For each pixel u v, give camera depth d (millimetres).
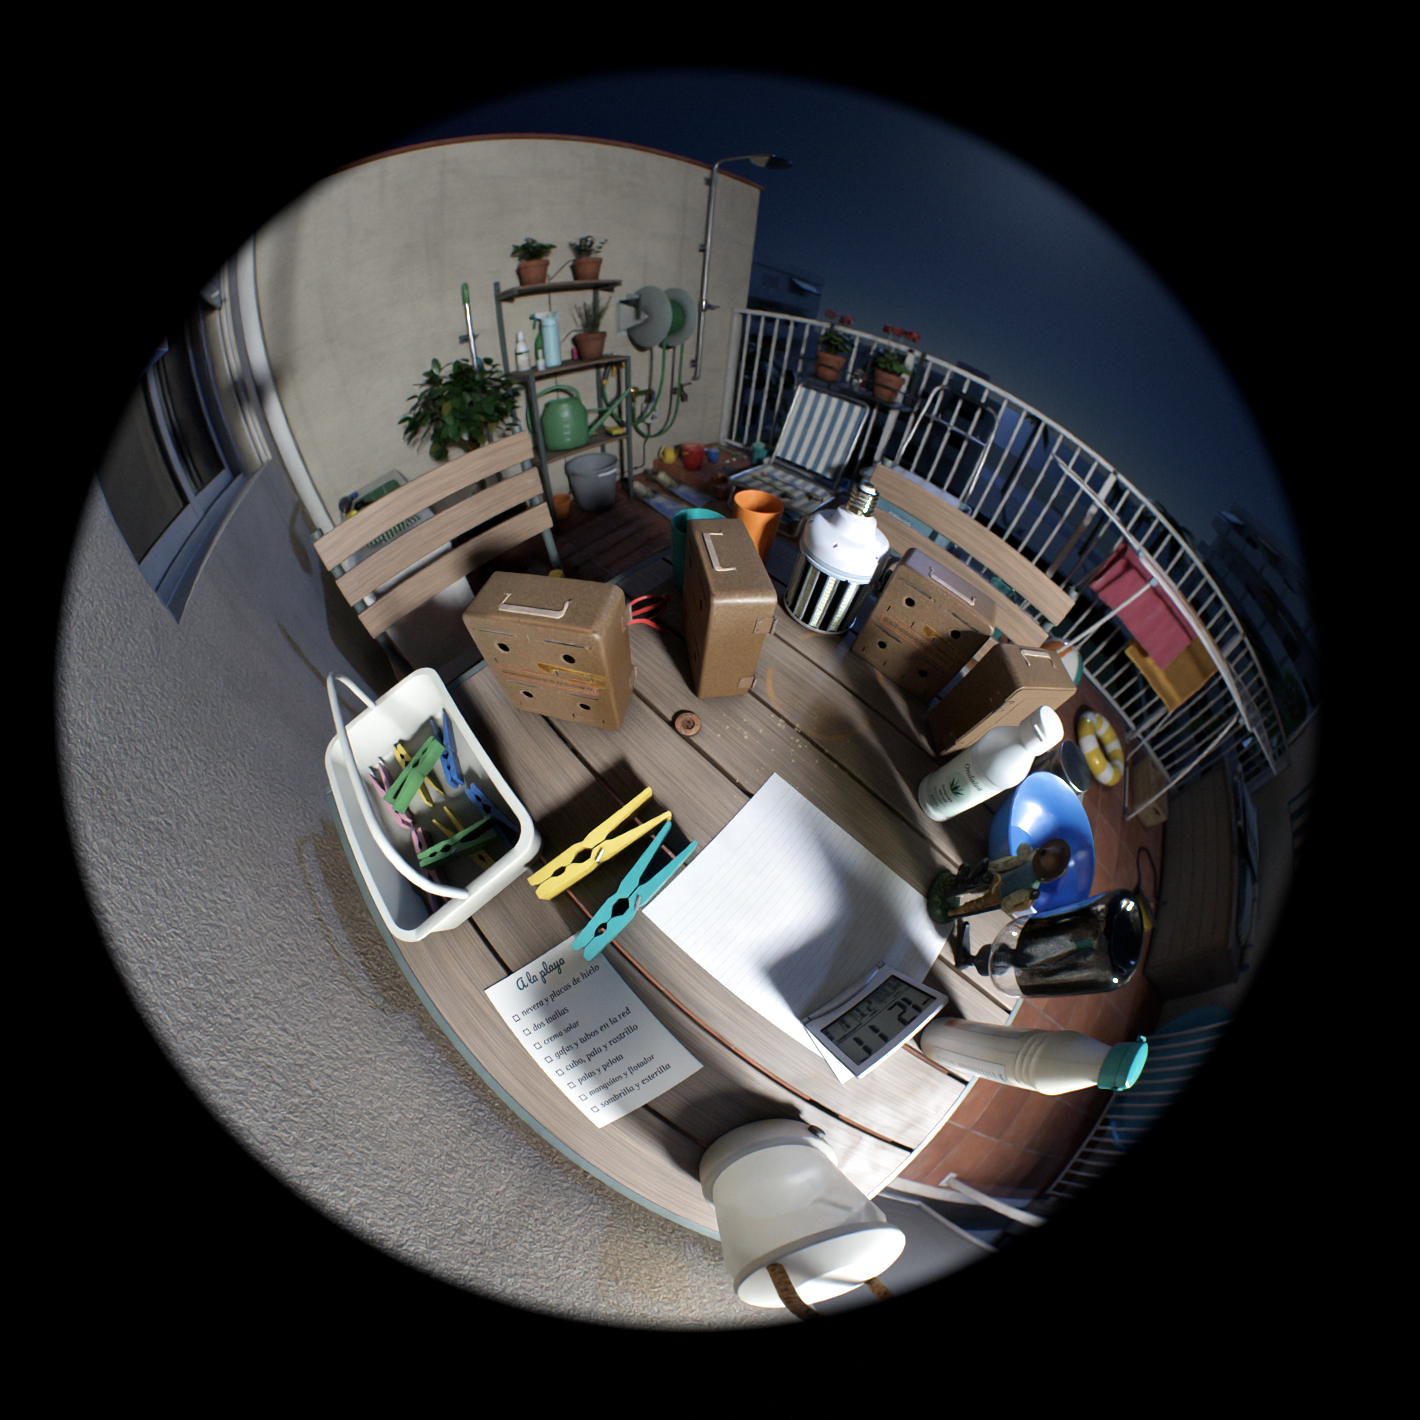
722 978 235
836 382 1431
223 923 77
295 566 556
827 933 255
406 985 229
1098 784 1095
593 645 241
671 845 293
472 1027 190
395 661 609
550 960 233
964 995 212
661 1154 142
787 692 382
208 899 75
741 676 341
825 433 1687
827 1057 192
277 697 309
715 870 283
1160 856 824
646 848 290
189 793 98
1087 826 236
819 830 304
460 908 212
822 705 376
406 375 831
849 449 1646
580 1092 172
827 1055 193
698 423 2163
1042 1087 64
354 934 217
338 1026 115
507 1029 195
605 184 523
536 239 664
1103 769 1042
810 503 1728
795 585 411
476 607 241
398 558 512
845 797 322
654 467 2180
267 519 427
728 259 1207
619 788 317
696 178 617
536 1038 194
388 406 870
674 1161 137
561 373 1316
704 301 1353
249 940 93
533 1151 139
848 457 1666
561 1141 141
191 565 190
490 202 385
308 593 597
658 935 252
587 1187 122
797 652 420
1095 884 835
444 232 409
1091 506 937
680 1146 148
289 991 98
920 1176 311
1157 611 650
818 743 352
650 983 231
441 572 594
